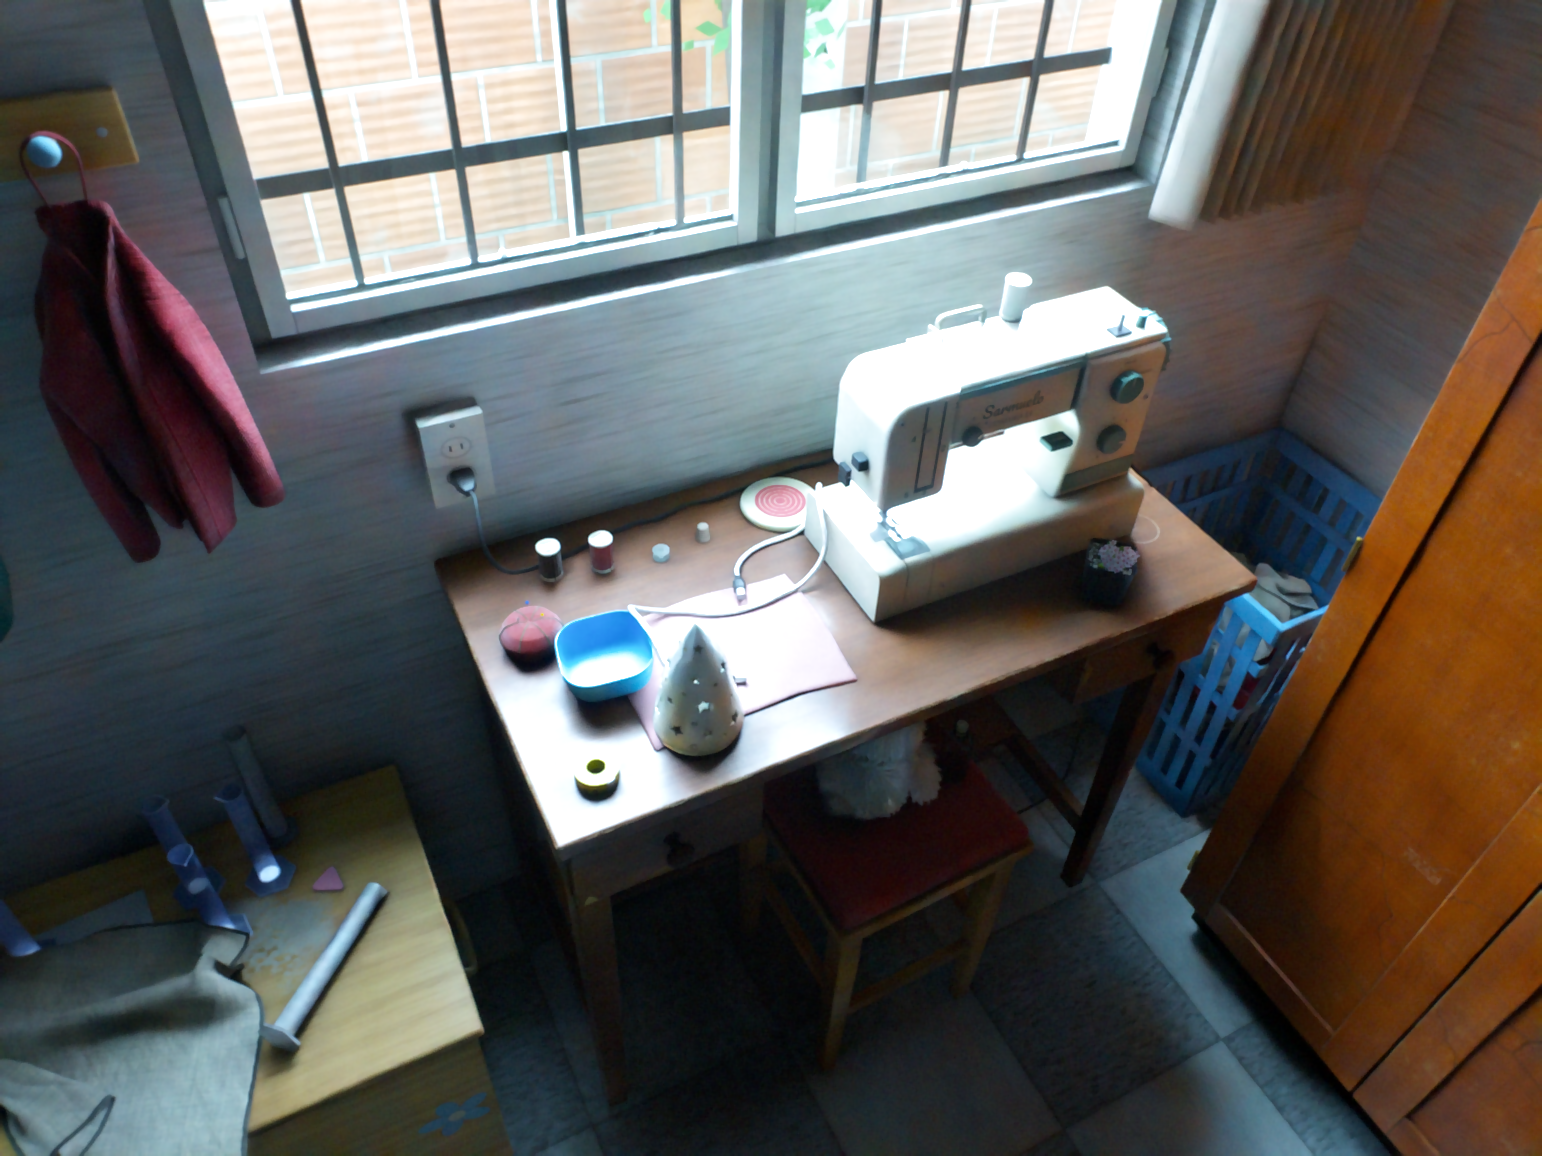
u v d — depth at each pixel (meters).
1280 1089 1.683
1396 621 1.310
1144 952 1.836
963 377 1.187
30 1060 1.228
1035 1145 1.613
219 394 1.047
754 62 1.203
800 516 1.433
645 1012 1.732
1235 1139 1.628
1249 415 2.028
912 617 1.323
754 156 1.274
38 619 1.201
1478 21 1.576
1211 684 1.835
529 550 1.382
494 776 1.703
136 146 0.967
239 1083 1.221
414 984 1.311
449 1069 1.321
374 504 1.302
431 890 1.399
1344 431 1.967
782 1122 1.621
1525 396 1.101
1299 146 1.535
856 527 1.317
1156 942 1.850
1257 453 2.026
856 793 1.415
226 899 1.380
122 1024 1.250
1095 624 1.327
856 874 1.404
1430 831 1.353
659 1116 1.621
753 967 1.791
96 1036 1.245
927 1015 1.745
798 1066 1.682
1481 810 1.281
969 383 1.184
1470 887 1.316
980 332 1.254
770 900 1.651
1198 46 1.434
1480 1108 1.406
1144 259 1.640
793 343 1.437
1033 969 1.807
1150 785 2.080
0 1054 1.225
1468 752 1.274
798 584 1.342
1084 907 1.892
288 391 1.168
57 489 1.122
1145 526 1.460
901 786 1.422
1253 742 1.927
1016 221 1.480
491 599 1.318
